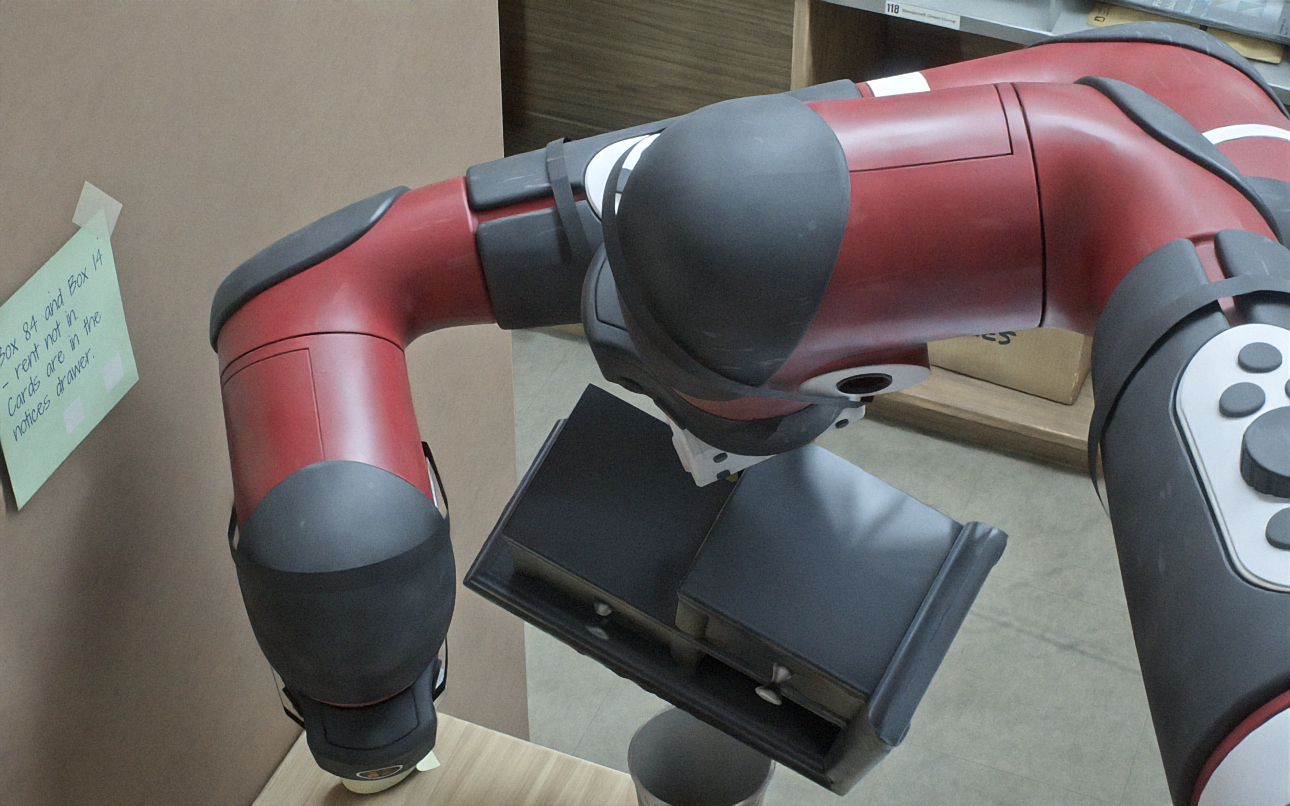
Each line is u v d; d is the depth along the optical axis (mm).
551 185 938
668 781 1193
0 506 924
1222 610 516
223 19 999
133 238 974
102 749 1065
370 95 1169
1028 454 2847
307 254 936
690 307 689
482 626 1564
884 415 2903
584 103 3232
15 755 985
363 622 883
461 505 1461
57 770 1027
